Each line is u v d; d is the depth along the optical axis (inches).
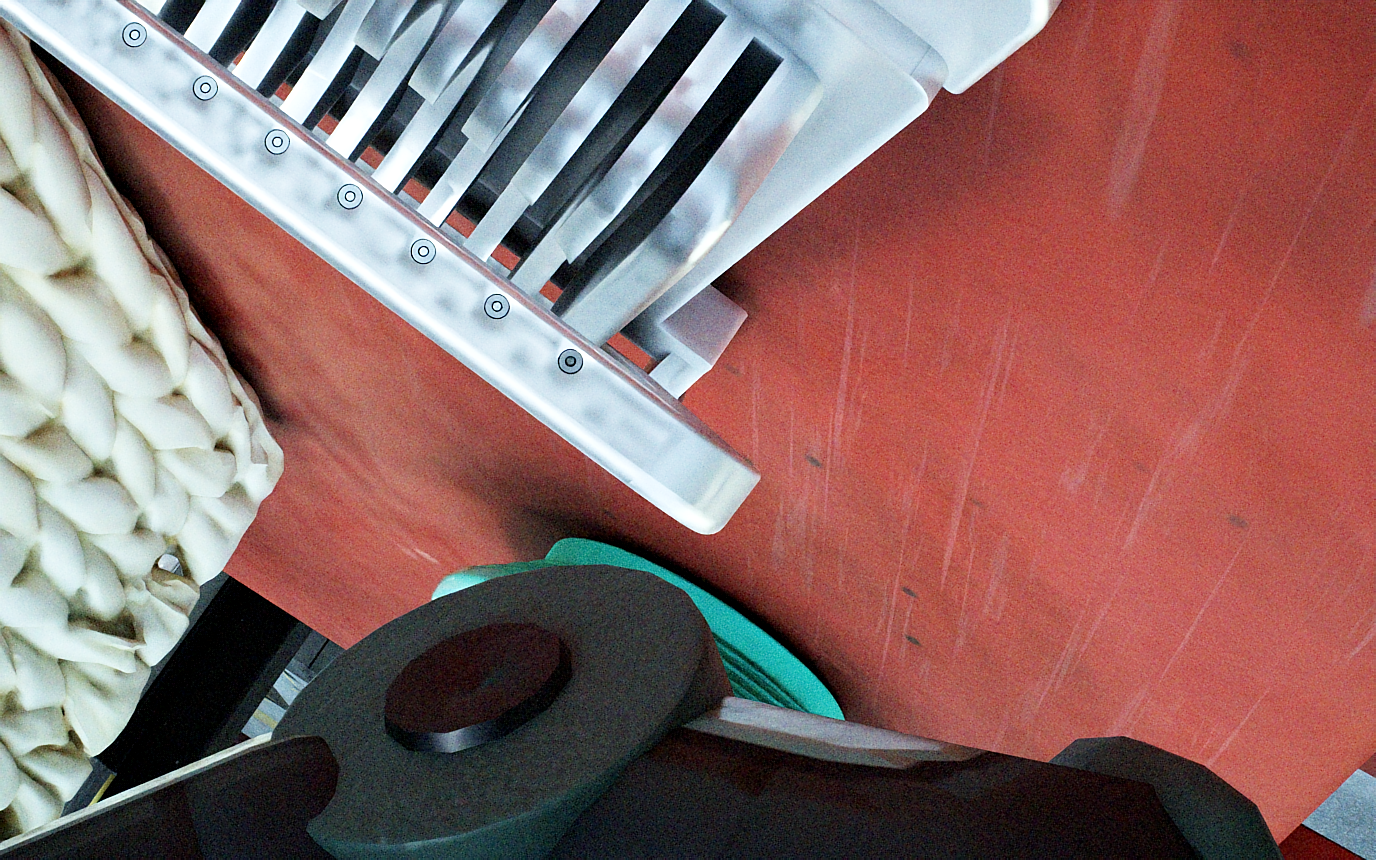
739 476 5.62
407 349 13.67
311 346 14.90
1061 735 12.75
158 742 55.67
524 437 13.82
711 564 13.83
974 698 13.09
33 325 13.17
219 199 13.30
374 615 22.11
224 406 15.76
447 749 2.05
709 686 2.08
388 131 9.50
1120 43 6.66
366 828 1.97
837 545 12.16
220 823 2.03
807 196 7.76
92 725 16.26
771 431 11.25
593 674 2.10
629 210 8.65
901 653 13.16
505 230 8.35
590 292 7.63
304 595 23.57
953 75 6.79
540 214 9.21
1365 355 7.34
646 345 9.91
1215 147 6.83
